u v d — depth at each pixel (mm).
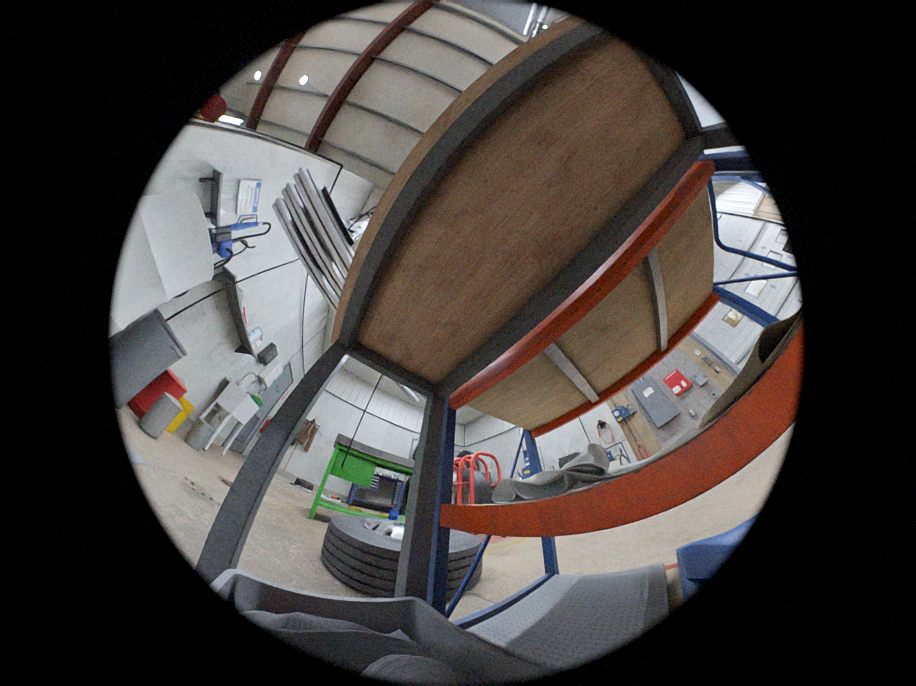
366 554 318
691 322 302
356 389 4630
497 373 454
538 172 192
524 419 708
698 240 155
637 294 309
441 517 279
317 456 2678
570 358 463
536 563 475
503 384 544
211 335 658
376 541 394
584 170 170
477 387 497
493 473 4023
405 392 672
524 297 351
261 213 678
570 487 268
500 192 225
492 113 115
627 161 127
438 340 435
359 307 326
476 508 239
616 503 94
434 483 308
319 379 299
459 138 142
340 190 1412
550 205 228
